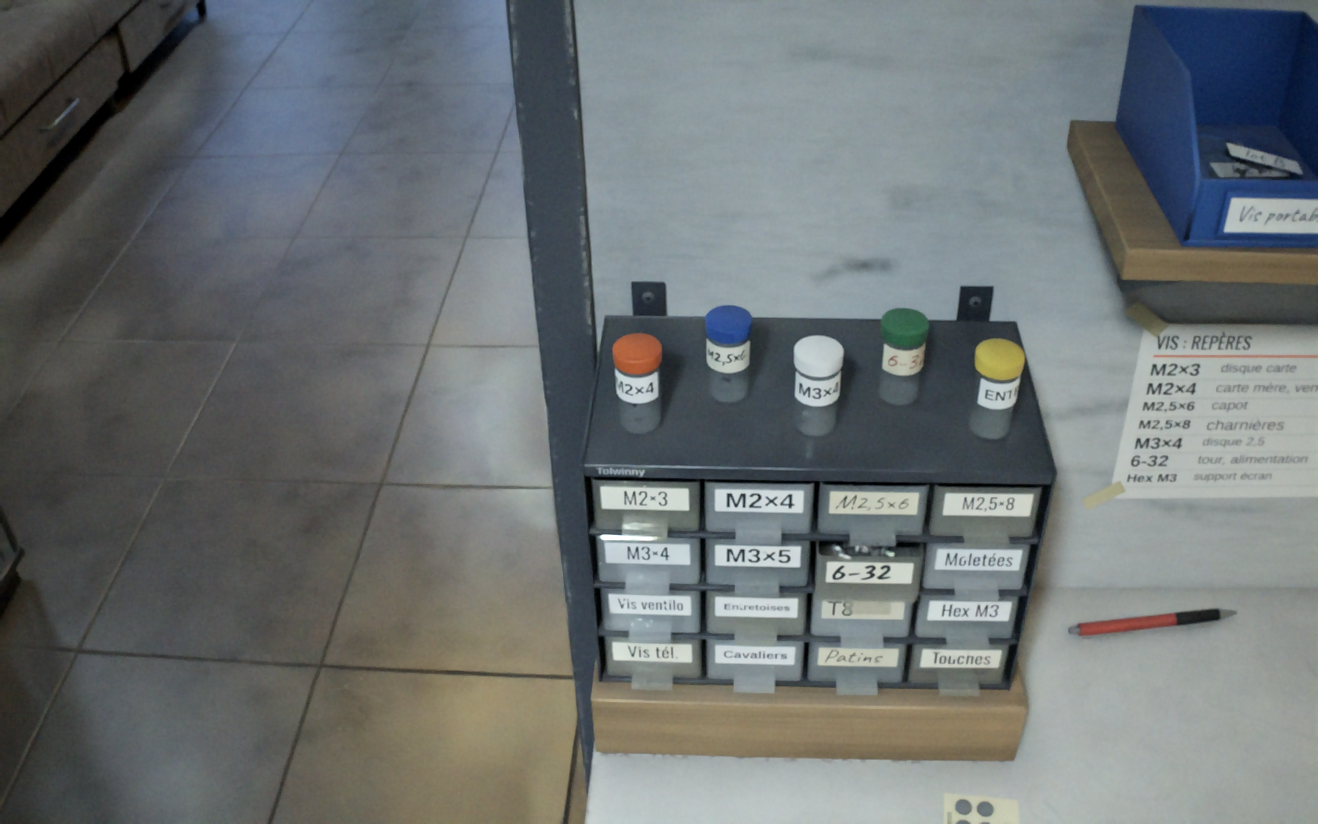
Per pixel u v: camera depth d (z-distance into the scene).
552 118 0.762
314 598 2.212
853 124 0.764
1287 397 0.859
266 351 2.803
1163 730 0.864
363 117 3.726
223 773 1.921
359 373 2.728
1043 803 0.823
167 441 2.564
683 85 0.757
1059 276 0.817
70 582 2.250
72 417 2.636
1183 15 0.694
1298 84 0.699
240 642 2.134
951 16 0.720
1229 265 0.634
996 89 0.744
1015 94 0.745
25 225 3.305
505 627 2.151
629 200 0.805
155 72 4.079
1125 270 0.640
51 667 2.090
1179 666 0.908
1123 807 0.816
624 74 0.755
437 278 3.016
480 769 1.924
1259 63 0.709
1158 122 0.663
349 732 1.982
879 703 0.826
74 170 3.546
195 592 2.228
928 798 0.831
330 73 3.994
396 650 2.115
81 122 3.520
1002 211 0.792
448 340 2.815
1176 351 0.842
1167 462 0.899
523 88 0.752
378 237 3.175
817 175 0.786
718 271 0.832
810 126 0.767
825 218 0.804
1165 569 0.964
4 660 2.102
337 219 3.254
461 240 3.149
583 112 0.771
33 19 3.370
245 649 2.121
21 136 3.205
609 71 0.754
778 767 0.855
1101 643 0.929
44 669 2.087
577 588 0.998
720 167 0.787
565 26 0.727
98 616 2.184
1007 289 0.826
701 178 0.793
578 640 1.033
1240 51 0.705
